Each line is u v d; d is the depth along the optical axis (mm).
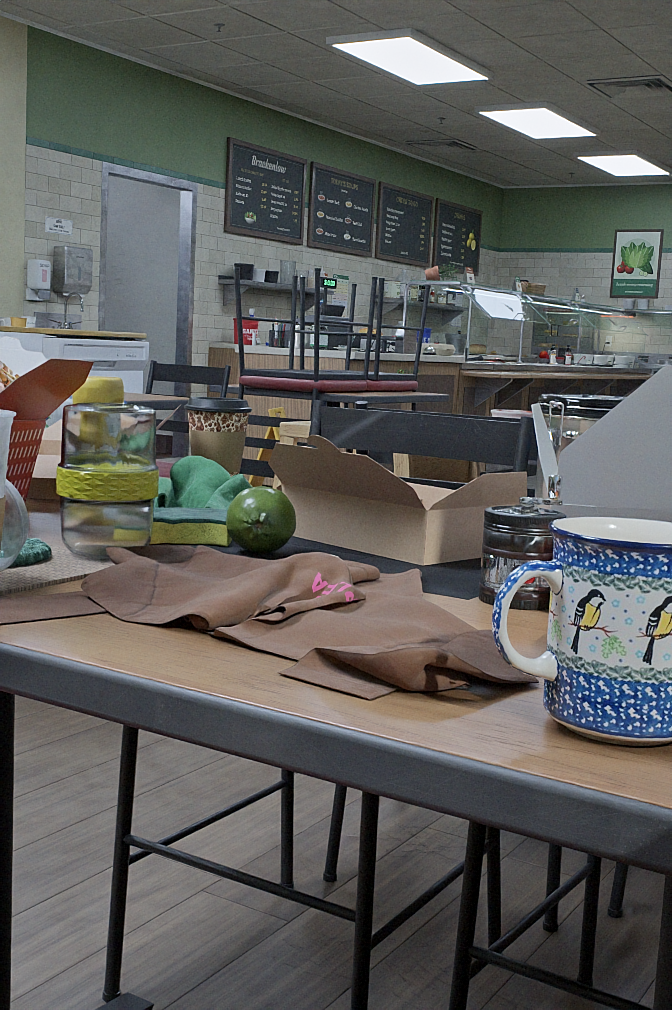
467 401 7866
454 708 639
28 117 7512
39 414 1180
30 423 1176
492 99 9017
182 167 8832
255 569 925
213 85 9011
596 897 1725
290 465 1134
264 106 9606
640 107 9032
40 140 7614
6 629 758
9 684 723
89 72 7916
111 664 690
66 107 7777
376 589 931
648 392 922
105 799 2383
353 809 2397
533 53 7610
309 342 6777
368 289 11337
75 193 7931
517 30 7060
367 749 590
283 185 9912
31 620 781
